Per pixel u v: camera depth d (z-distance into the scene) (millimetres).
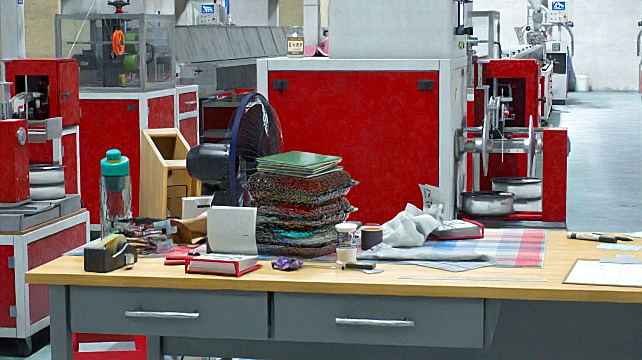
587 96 25529
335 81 4601
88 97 7869
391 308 2839
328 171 3140
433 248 3238
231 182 3997
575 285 2767
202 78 9617
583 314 3465
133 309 2949
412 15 4563
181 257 3091
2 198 5300
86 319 2973
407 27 4571
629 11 27339
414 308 2829
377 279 2847
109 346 5401
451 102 4563
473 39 8327
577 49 27621
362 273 2918
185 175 5225
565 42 22435
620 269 2927
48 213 5406
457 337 2819
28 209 5271
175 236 3323
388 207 4616
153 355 3683
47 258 5368
